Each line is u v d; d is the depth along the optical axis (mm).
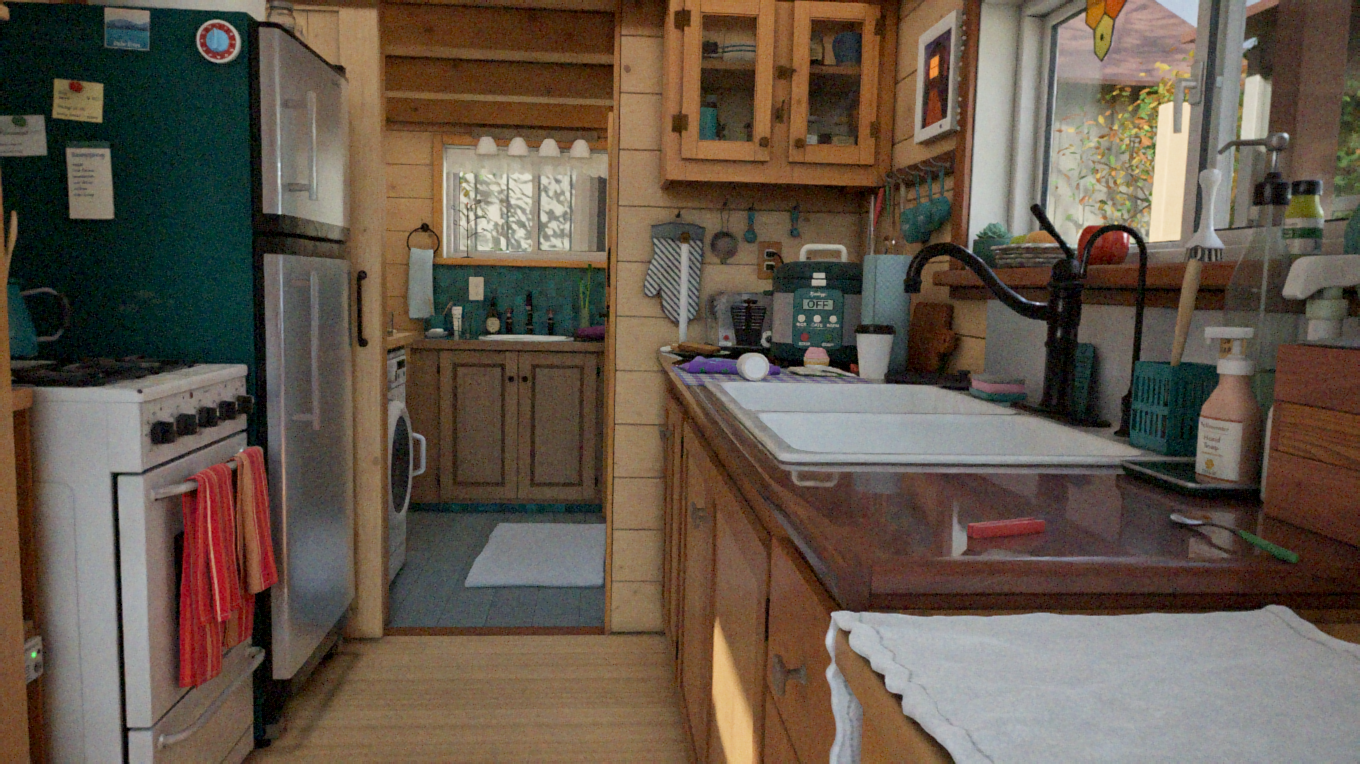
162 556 1756
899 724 550
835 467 1090
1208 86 1463
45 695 1696
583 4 2950
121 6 2077
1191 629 686
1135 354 1303
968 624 685
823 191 2994
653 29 2902
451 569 3725
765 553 1189
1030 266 1782
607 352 4512
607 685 2698
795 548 1109
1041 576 720
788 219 2995
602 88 4123
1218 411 991
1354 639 693
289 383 2219
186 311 2155
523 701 2582
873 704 599
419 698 2585
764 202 2984
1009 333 1905
